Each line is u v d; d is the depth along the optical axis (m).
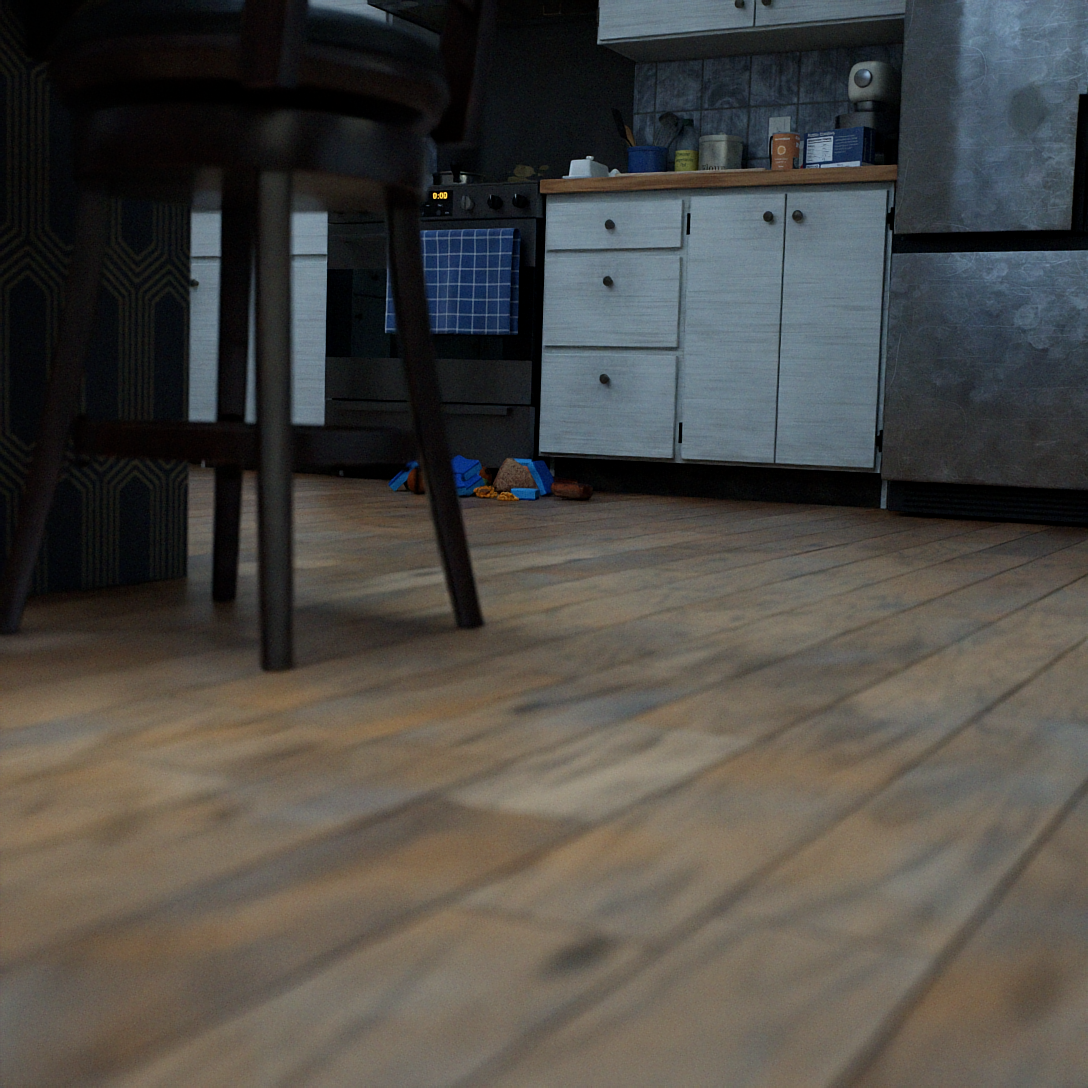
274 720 1.300
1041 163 3.773
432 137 1.810
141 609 1.924
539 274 4.700
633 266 4.538
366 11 5.268
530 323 4.674
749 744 1.265
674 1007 0.709
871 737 1.306
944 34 3.861
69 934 0.780
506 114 5.394
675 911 0.844
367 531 3.112
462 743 1.236
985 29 3.813
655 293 4.511
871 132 4.288
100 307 2.076
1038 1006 0.724
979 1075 0.647
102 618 1.840
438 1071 0.635
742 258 4.381
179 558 2.248
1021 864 0.954
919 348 3.937
